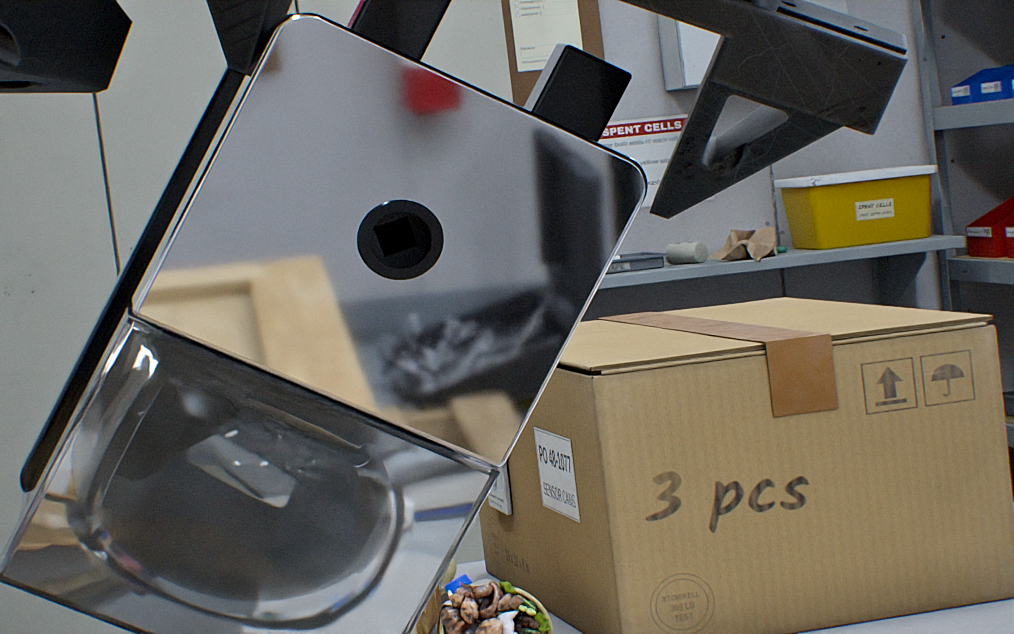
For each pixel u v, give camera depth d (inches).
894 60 15.37
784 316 68.12
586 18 177.59
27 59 15.40
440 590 69.72
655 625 59.31
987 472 61.40
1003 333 187.18
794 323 65.10
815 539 60.28
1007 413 179.76
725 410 59.41
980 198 185.97
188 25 153.80
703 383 59.22
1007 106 166.74
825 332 61.06
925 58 180.57
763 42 15.46
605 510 58.94
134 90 153.39
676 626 59.45
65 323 153.54
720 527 59.61
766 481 59.82
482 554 160.35
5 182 152.13
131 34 153.09
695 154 16.53
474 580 73.06
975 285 186.41
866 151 183.76
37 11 15.43
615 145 179.51
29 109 152.11
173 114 154.01
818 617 60.43
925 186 173.98
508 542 70.44
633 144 179.79
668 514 59.22
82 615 155.11
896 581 60.93
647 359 58.94
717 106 16.10
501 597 59.53
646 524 59.07
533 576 67.78
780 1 15.96
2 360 152.89
